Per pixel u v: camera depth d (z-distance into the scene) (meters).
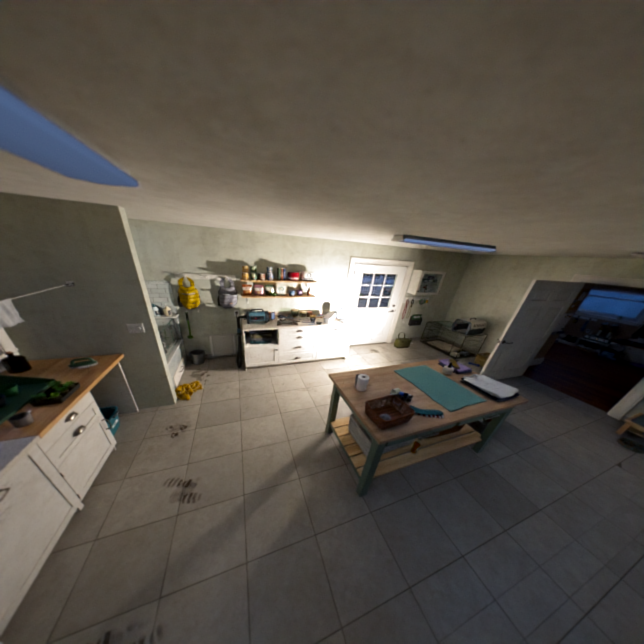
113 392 2.120
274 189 0.828
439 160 0.493
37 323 1.703
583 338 5.298
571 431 2.499
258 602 1.120
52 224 1.478
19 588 1.022
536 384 3.472
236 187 0.840
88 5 0.219
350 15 0.210
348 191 0.781
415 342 4.876
